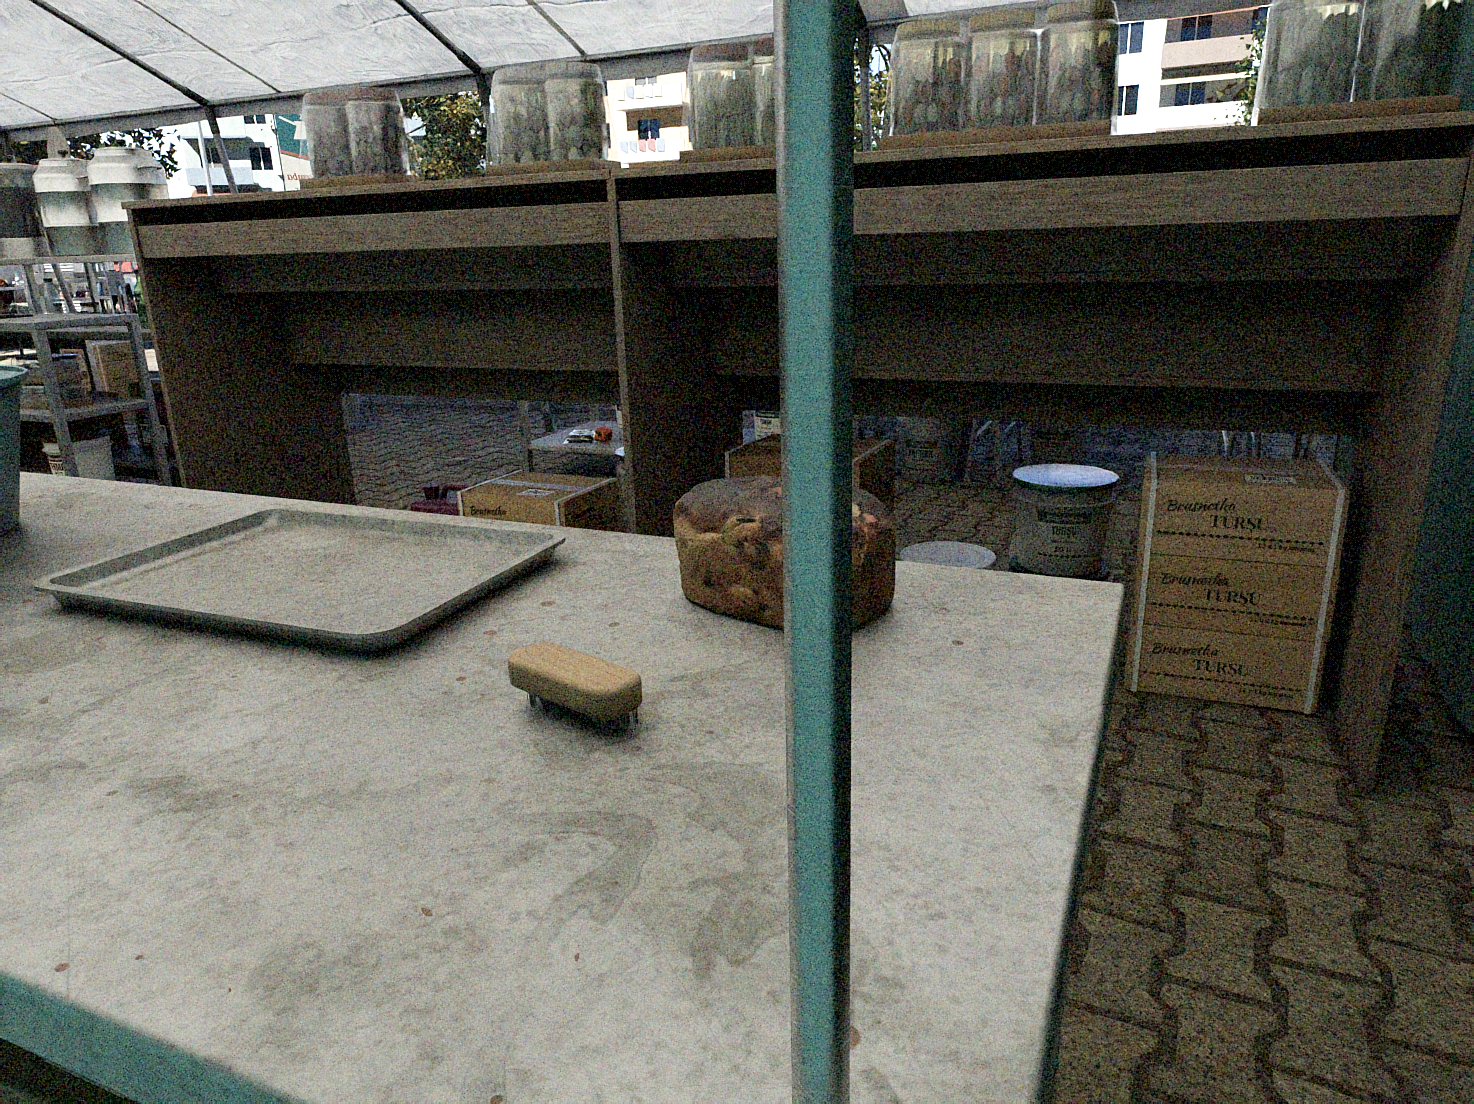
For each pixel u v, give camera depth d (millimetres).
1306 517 2125
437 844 476
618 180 2218
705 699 617
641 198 2318
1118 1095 1269
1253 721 2213
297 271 2956
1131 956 1511
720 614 757
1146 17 3856
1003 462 4777
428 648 710
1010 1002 367
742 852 462
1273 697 2258
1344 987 1436
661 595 802
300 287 2970
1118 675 2462
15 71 5712
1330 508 2104
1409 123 1605
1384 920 1571
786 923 413
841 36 204
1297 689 2231
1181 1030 1369
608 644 707
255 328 3262
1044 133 1861
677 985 381
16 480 1060
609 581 839
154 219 2909
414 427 6231
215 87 5675
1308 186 1690
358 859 466
